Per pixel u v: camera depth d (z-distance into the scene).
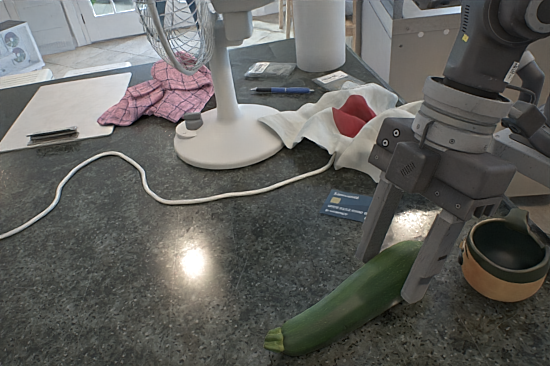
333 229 0.558
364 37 2.183
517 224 0.445
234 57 1.110
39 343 0.470
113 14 4.428
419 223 0.549
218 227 0.588
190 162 0.716
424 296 0.461
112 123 0.875
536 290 0.420
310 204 0.604
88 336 0.470
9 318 0.503
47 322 0.492
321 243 0.541
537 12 0.278
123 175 0.722
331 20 0.909
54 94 1.036
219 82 0.703
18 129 0.903
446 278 0.476
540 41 1.407
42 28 4.307
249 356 0.428
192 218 0.610
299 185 0.643
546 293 0.446
